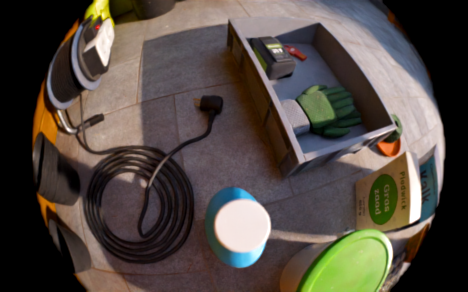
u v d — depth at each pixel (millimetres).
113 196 364
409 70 732
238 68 498
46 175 197
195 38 567
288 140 333
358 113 455
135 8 550
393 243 349
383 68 633
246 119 458
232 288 315
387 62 670
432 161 212
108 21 318
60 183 254
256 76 386
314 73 517
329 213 386
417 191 213
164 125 438
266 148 434
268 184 404
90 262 277
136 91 472
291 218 379
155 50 539
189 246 344
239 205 129
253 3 708
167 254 325
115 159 397
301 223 376
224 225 123
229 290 312
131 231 341
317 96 429
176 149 401
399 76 645
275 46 455
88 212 335
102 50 305
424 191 246
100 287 254
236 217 126
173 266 323
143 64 513
